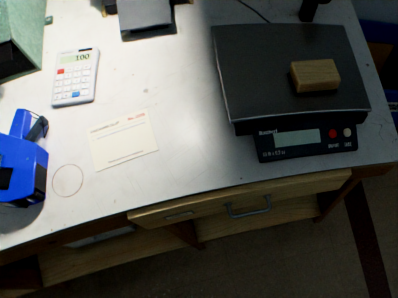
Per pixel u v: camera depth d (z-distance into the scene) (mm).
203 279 1296
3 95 339
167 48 458
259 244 1388
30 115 353
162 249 1069
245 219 1187
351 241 1556
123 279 1166
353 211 1562
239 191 528
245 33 459
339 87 526
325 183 627
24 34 297
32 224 381
